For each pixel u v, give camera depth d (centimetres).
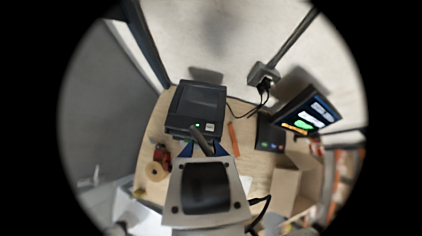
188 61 30.9
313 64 14.9
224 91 29.8
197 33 18.7
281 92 34.1
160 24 15.1
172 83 48.5
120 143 36.3
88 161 16.0
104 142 25.2
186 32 18.5
